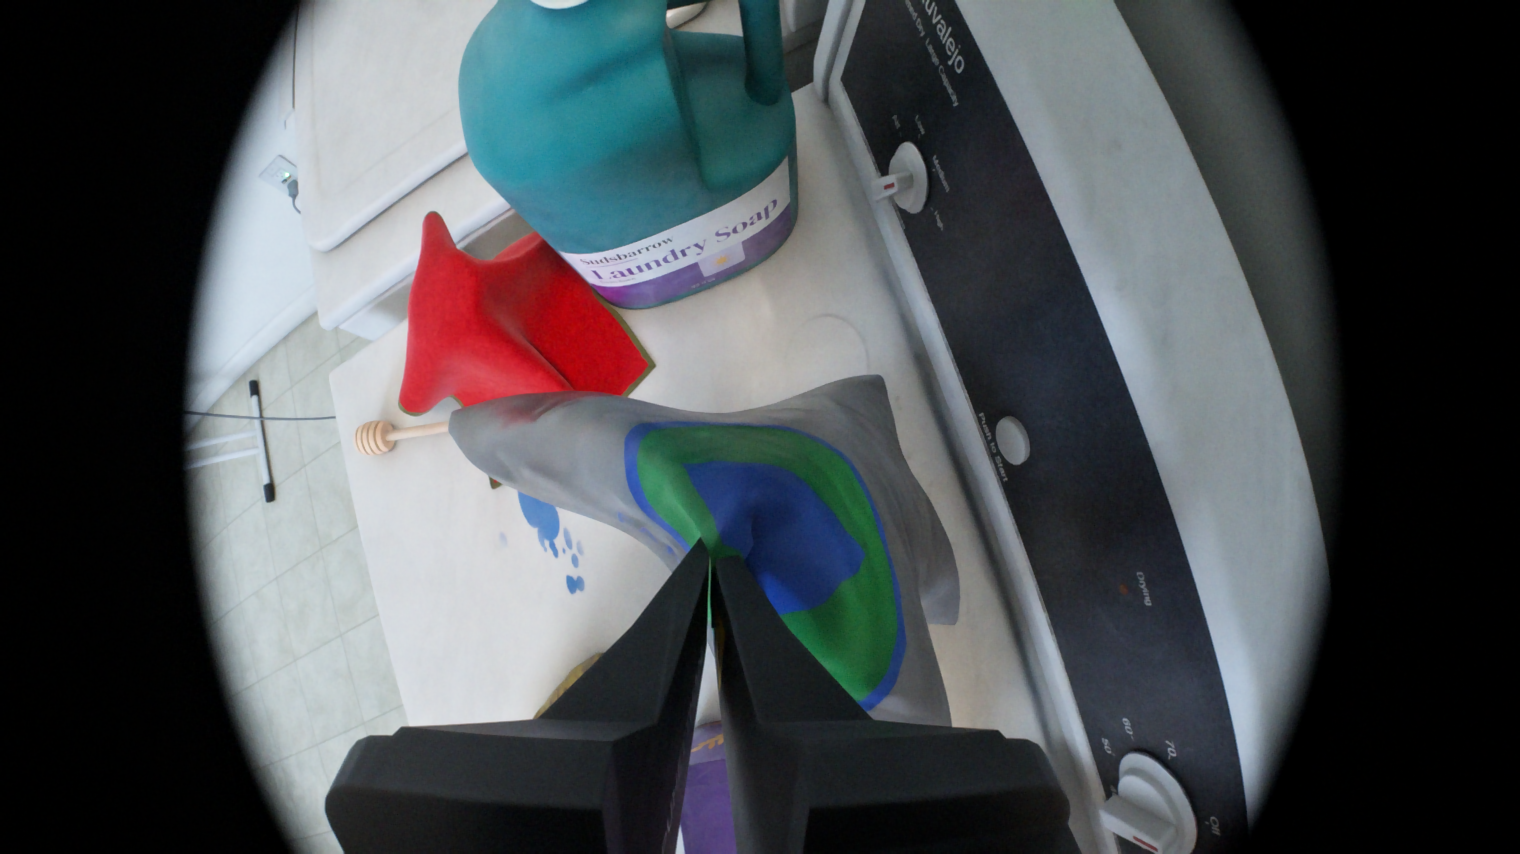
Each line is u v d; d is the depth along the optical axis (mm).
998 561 412
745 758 79
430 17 483
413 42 482
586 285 457
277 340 1498
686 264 393
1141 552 267
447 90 472
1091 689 337
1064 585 338
